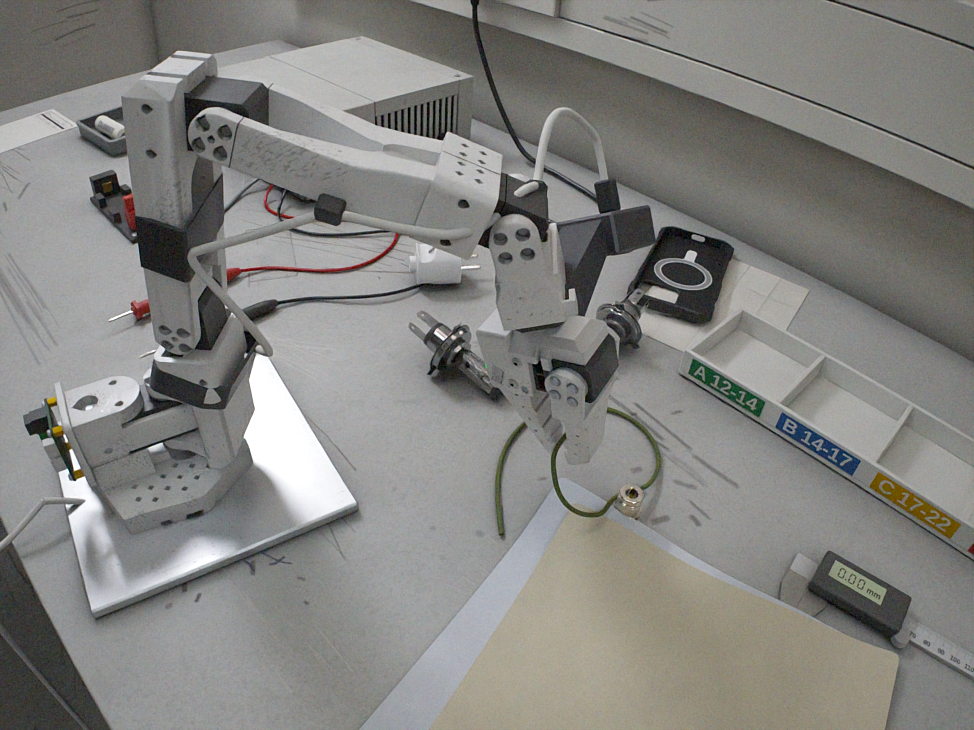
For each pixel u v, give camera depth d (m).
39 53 1.452
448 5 0.841
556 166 0.850
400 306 0.613
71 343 0.550
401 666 0.368
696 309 0.627
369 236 0.699
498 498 0.456
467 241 0.306
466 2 0.818
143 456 0.414
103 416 0.379
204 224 0.330
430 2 0.860
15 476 0.442
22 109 0.945
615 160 0.829
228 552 0.404
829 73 0.561
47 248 0.658
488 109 0.941
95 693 0.339
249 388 0.433
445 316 0.606
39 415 0.376
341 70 0.802
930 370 0.593
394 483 0.465
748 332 0.603
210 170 0.333
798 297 0.664
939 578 0.424
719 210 0.757
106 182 0.724
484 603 0.400
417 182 0.294
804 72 0.576
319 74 0.789
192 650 0.364
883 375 0.583
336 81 0.772
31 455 0.458
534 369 0.371
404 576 0.412
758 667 0.374
